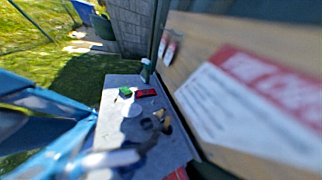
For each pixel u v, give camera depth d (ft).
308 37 0.269
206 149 0.828
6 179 0.401
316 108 0.275
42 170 0.448
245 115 0.465
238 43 0.439
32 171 0.442
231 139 0.565
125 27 5.393
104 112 1.269
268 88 0.366
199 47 0.679
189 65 0.835
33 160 0.525
